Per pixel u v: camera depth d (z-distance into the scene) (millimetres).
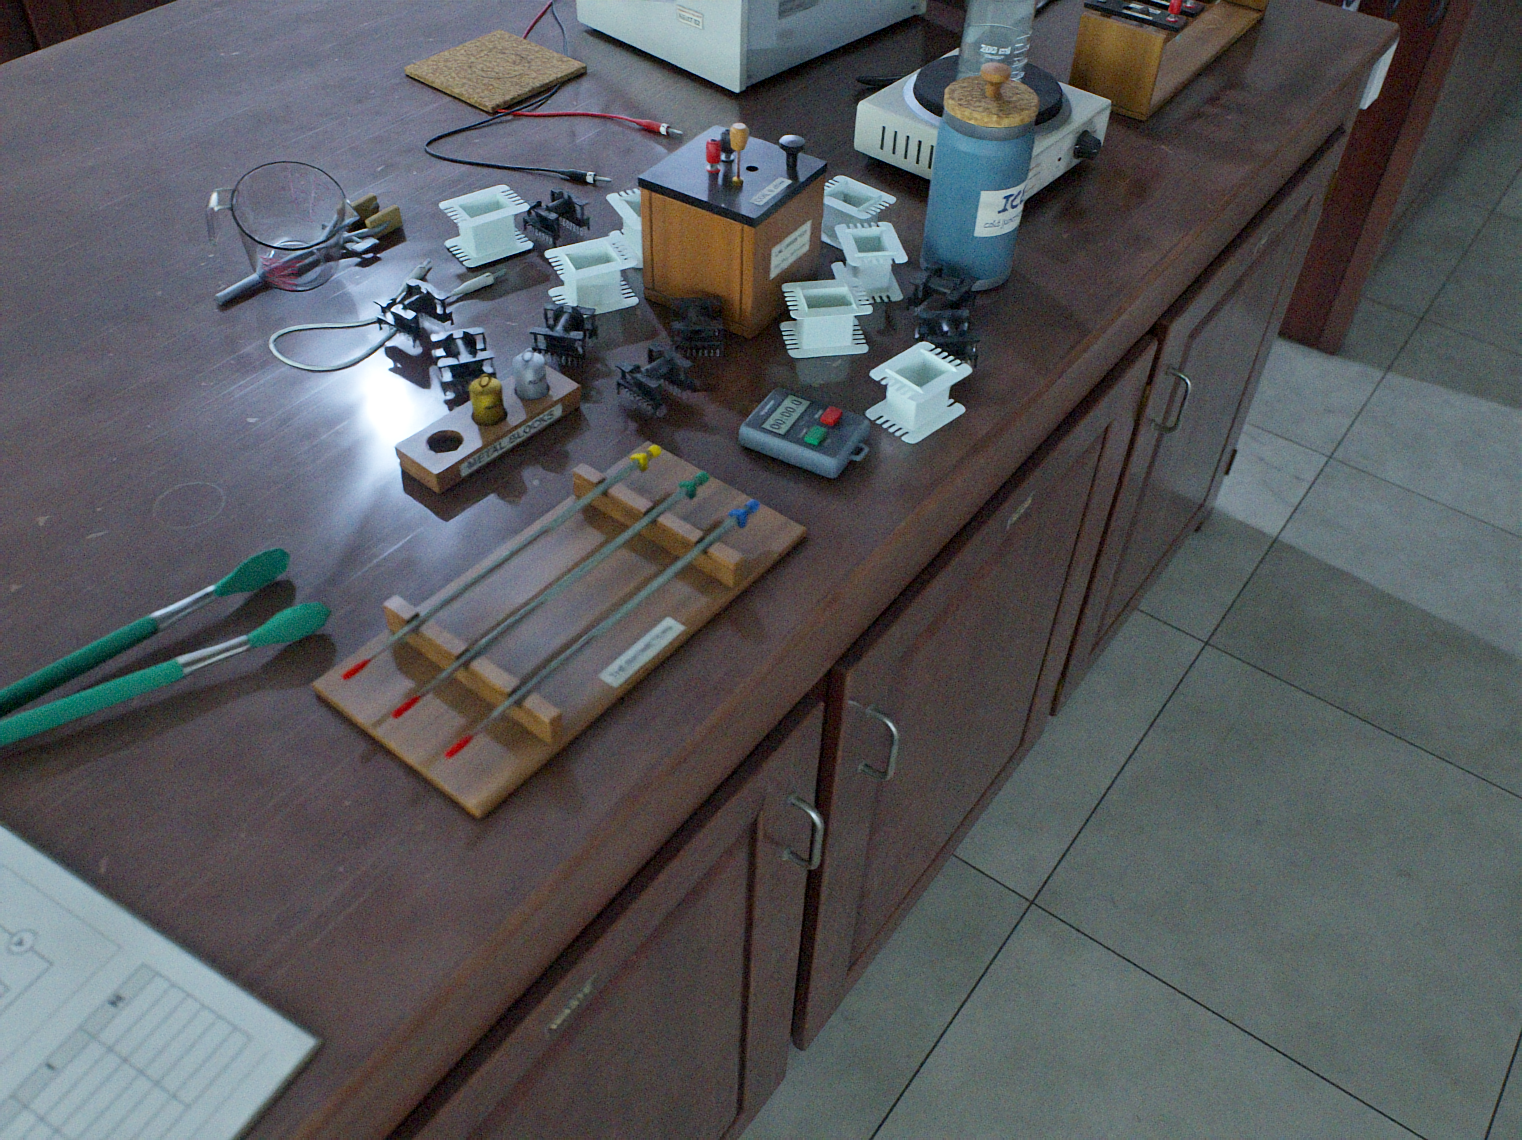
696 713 858
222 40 1565
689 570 940
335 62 1530
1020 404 1104
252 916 743
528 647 883
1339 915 1778
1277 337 2758
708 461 1038
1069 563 1546
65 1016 693
